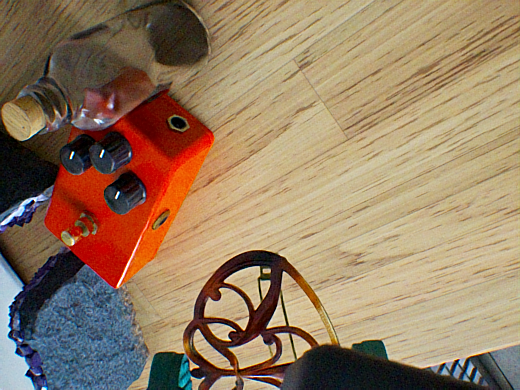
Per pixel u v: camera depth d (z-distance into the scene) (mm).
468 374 1533
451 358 332
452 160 281
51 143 416
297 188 332
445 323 323
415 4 259
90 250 387
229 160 346
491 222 285
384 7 266
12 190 397
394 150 294
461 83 264
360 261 332
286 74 304
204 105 338
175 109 342
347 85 291
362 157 304
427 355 338
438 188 291
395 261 321
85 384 415
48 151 421
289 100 310
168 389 212
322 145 312
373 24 272
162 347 457
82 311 411
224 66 320
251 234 363
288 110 313
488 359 1491
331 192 322
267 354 403
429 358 338
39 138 420
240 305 394
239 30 306
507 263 290
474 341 319
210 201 367
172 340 447
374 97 287
